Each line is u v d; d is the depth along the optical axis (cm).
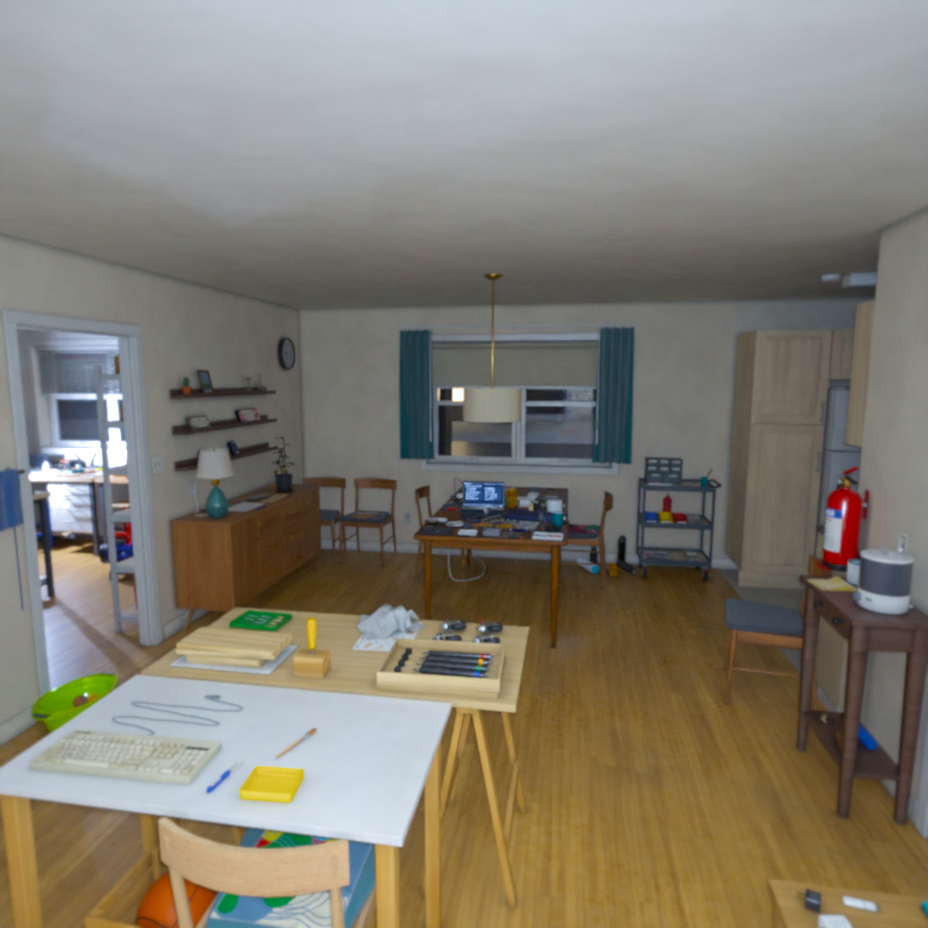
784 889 149.3
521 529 425.3
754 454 521.6
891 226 286.1
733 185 226.9
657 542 604.3
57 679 377.0
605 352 574.4
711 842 244.5
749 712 339.5
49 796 156.7
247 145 187.7
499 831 211.4
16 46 131.6
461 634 252.7
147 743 173.6
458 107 161.4
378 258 365.3
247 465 541.9
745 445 533.1
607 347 576.2
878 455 293.0
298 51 133.7
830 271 410.6
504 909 213.8
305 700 201.1
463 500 491.6
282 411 605.5
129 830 251.1
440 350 625.3
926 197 242.1
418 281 452.5
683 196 240.7
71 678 378.2
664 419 587.8
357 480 641.2
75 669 389.9
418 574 578.2
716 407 578.4
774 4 116.9
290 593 527.3
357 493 641.2
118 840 245.7
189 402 457.1
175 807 151.0
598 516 610.7
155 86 149.7
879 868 231.6
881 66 140.2
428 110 163.2
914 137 181.7
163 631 433.8
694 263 381.7
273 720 189.3
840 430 494.9
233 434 518.1
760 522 528.9
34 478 633.1
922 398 257.6
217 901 161.2
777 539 528.4
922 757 251.3
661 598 515.0
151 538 416.8
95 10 118.7
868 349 316.8
